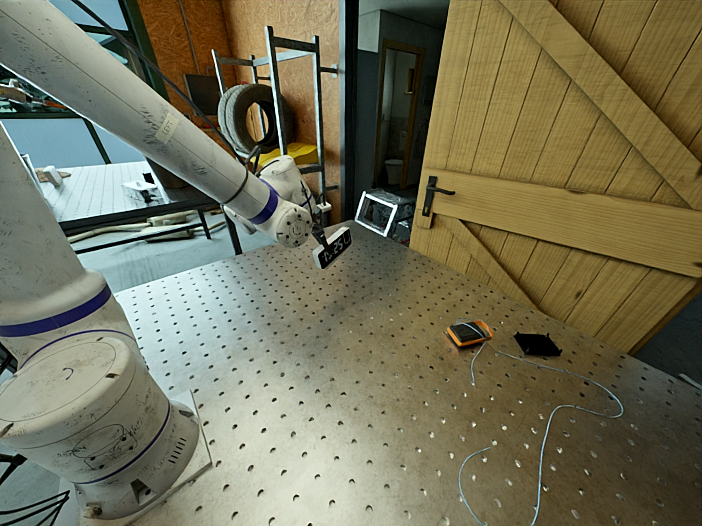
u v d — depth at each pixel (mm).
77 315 439
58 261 416
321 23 1852
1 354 1242
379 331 833
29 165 1339
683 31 697
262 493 491
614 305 1060
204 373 692
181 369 702
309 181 2760
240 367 710
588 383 688
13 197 356
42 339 417
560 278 1140
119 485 418
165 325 838
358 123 2390
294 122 2509
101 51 291
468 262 1380
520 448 553
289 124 2483
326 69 1851
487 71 987
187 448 505
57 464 350
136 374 407
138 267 2443
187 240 2936
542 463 531
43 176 1722
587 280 1081
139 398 408
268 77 2620
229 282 1044
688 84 727
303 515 457
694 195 791
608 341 1131
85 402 335
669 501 483
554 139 953
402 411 616
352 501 474
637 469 525
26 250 379
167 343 776
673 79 739
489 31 935
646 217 871
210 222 3387
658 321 997
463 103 1080
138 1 2488
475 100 1050
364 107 2356
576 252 1062
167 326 834
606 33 777
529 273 1212
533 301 1252
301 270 1129
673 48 717
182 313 887
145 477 440
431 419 601
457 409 622
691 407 637
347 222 1600
